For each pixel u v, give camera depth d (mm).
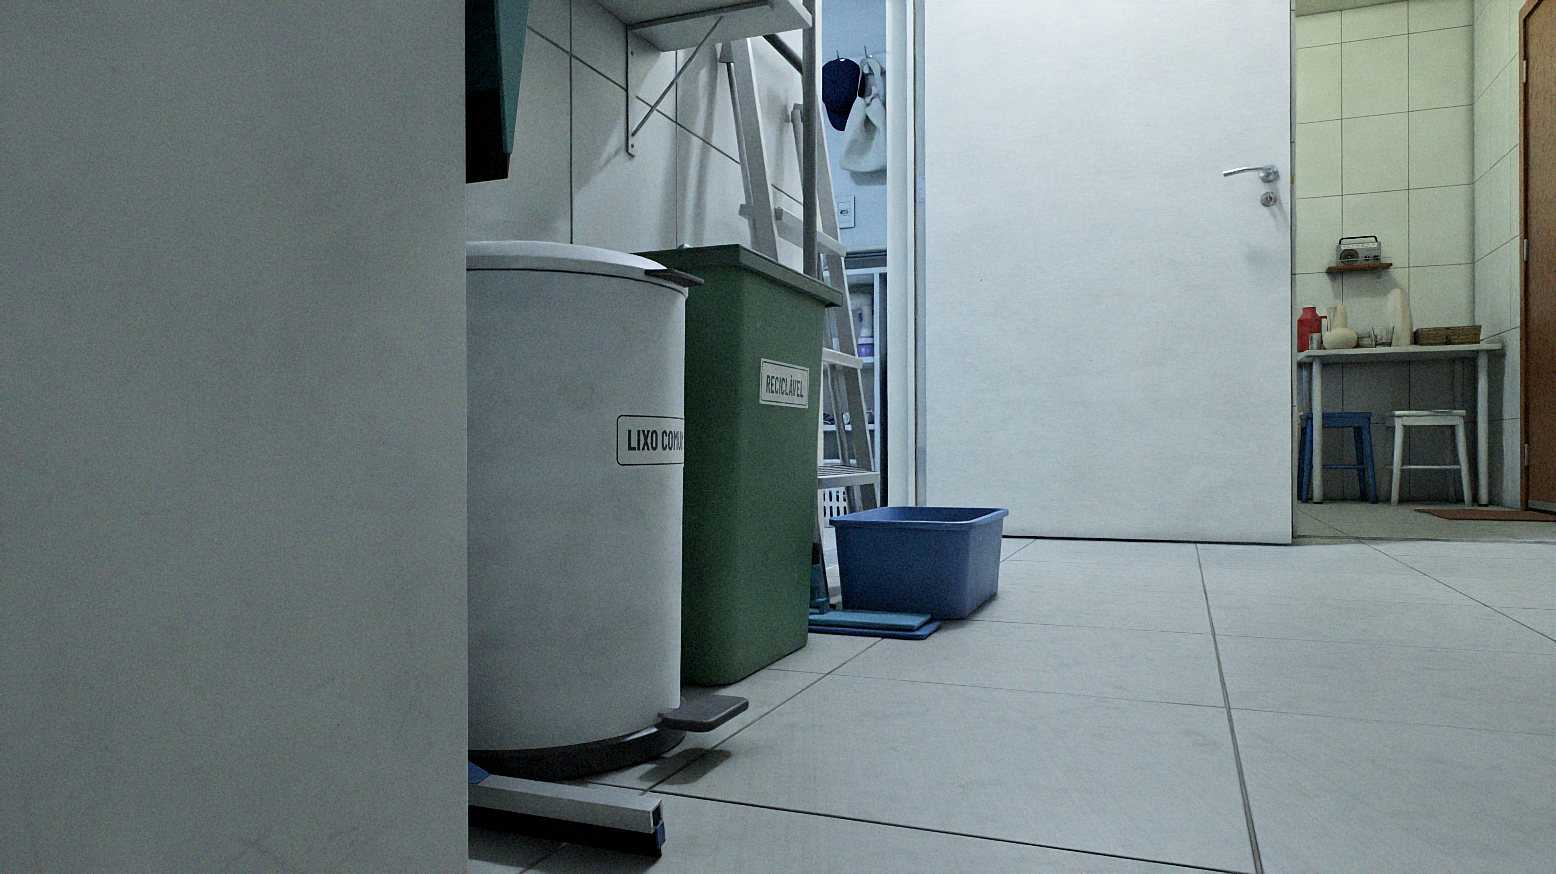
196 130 338
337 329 394
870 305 3761
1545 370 4083
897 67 3293
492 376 825
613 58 1435
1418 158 5150
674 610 942
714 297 1137
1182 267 2900
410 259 432
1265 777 837
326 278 389
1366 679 1189
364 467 407
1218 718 1019
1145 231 2937
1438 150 5117
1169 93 2912
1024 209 3067
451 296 456
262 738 361
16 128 285
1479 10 4949
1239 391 2844
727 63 1766
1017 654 1341
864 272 3552
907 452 3283
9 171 284
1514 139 4444
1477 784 817
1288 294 2798
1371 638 1445
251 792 357
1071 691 1136
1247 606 1739
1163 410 2920
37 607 290
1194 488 2889
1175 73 2906
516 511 828
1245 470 2839
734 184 1827
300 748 377
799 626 1373
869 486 2033
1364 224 5241
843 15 3894
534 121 1259
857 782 827
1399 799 783
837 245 1993
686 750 917
